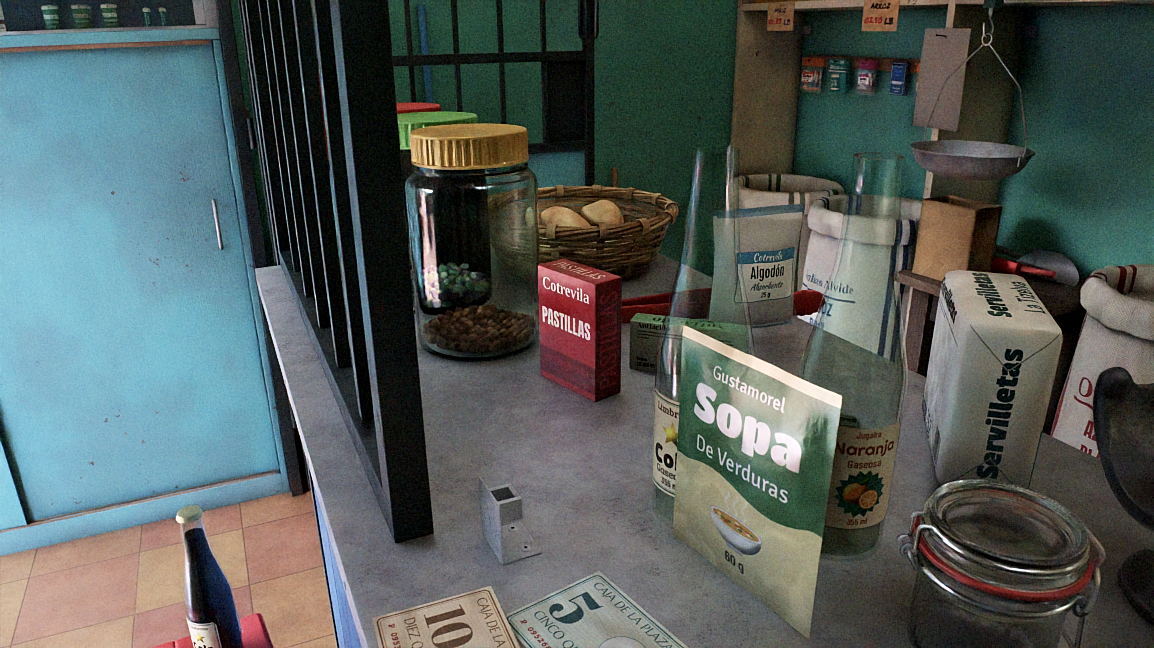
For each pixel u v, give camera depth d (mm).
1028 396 484
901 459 566
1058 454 568
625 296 921
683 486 466
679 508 475
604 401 663
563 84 2119
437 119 820
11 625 1689
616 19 2512
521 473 556
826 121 2772
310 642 1651
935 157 1742
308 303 834
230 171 1896
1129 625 401
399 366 444
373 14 380
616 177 2626
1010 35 2026
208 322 1985
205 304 1968
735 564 437
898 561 457
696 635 404
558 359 685
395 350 440
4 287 1764
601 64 2540
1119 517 492
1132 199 1863
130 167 1800
